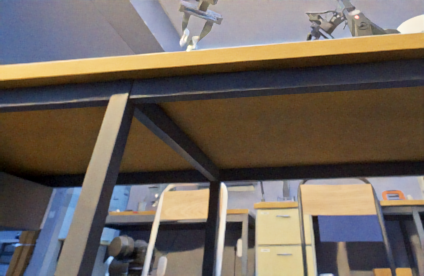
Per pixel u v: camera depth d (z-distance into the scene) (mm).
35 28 3164
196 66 568
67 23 3102
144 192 3385
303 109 718
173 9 2940
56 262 4927
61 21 3077
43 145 919
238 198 3220
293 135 855
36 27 3151
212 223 1021
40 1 2848
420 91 647
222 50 575
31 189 1084
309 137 867
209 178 1068
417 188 3057
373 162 1065
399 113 737
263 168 1109
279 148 944
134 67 579
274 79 559
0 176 980
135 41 2752
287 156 1009
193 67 570
